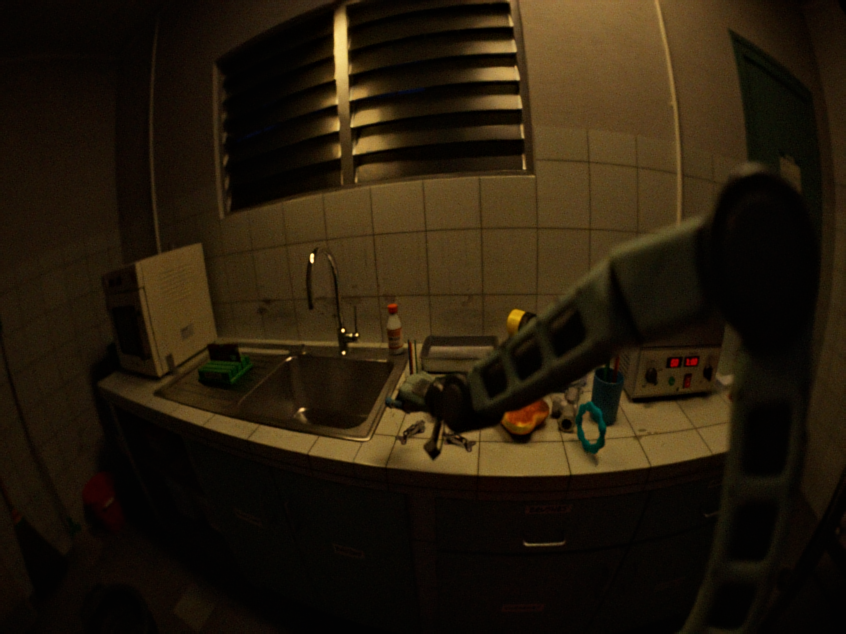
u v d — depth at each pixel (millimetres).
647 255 214
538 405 722
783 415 106
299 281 1287
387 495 692
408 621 859
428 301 1185
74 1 441
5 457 523
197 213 1326
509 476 597
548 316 319
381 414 830
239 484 839
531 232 1033
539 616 730
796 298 90
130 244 1531
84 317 1279
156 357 1040
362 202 1139
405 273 1176
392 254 1167
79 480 1101
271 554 923
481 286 1125
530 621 744
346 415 1198
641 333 224
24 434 717
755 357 127
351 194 1139
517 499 608
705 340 620
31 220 790
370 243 1175
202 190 1285
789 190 86
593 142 892
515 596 716
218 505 925
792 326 94
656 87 760
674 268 192
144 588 926
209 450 835
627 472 535
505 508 631
